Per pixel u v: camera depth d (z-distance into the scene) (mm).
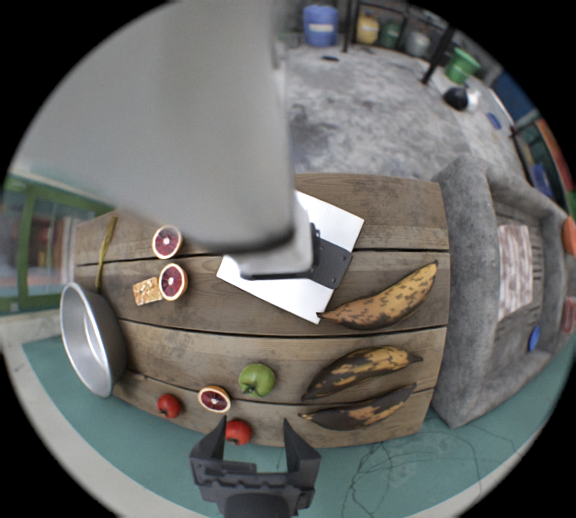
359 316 281
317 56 1119
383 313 274
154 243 321
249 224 60
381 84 1065
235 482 88
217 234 62
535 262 317
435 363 303
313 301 316
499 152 923
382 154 1088
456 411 273
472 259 311
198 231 58
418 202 307
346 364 288
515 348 334
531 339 300
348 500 168
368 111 1089
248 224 59
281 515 62
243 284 328
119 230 375
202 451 109
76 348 336
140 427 315
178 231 61
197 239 71
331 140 1123
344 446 334
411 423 305
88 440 162
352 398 321
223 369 345
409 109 1048
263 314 337
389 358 275
